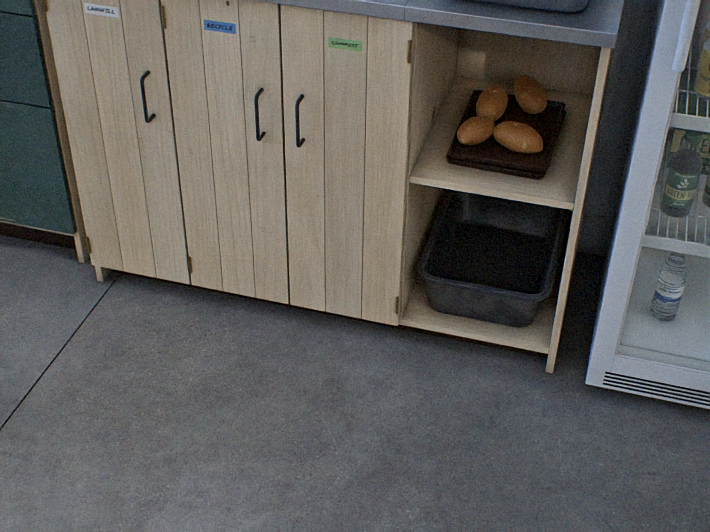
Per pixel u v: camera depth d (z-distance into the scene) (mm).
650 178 2042
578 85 2617
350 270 2485
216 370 2514
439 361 2552
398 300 2492
